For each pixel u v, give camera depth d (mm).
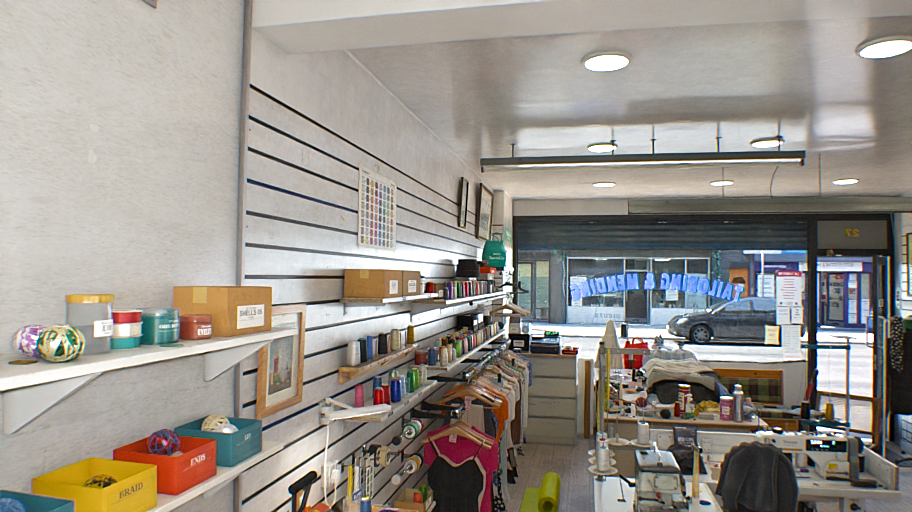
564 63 2727
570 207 7461
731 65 2701
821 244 6857
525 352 6706
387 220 3158
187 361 1590
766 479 2546
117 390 1343
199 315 1390
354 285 2555
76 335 981
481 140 4304
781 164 4002
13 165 1084
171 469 1269
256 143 1894
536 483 5296
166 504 1215
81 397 1242
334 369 2500
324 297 2403
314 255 2312
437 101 3353
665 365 5652
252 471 1873
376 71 2865
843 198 4478
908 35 2294
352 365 2559
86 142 1253
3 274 1066
